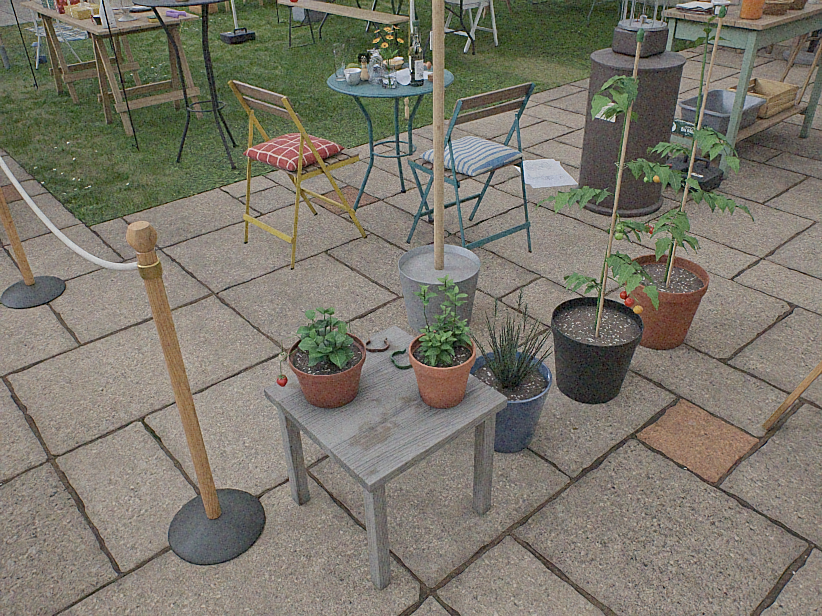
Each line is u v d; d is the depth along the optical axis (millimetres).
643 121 3454
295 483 2039
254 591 1850
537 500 2093
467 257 2881
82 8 4953
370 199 4000
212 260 3422
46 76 6596
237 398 2527
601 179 3680
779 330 2810
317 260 3398
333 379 1723
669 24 4015
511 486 2142
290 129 5093
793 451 2240
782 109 4546
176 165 4528
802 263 3269
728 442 2282
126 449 2317
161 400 2527
